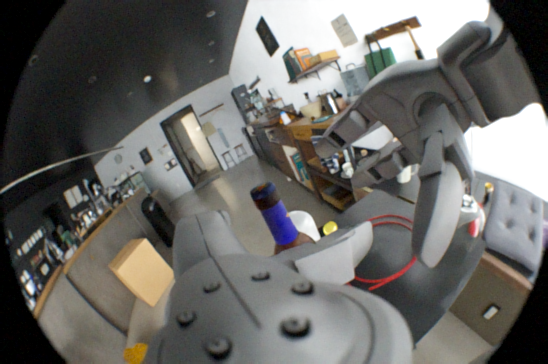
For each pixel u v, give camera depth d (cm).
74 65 60.1
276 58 189.1
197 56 249.9
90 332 47.8
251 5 149.5
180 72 275.5
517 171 23.0
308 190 218.9
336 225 40.6
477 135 44.7
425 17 35.5
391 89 10.2
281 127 164.2
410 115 10.3
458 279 15.2
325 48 113.9
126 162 431.5
